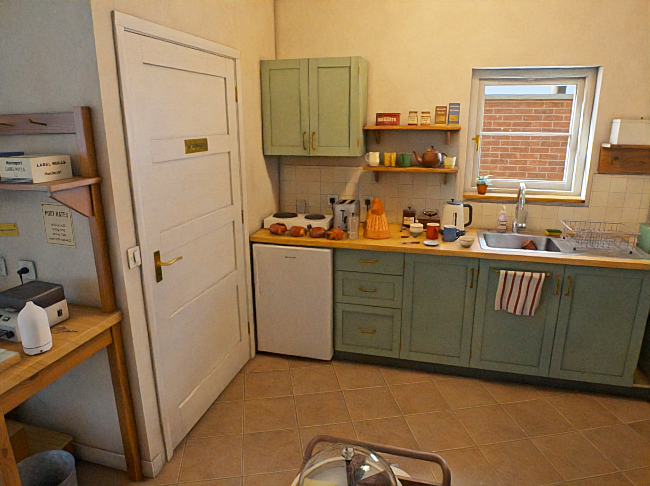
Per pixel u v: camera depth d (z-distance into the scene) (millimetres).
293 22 3114
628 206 2834
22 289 1677
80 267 1855
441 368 2929
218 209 2571
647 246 2516
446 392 2725
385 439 2324
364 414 2527
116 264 1797
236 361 2908
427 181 3143
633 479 2018
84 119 1612
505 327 2688
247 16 2722
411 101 3040
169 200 2100
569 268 2492
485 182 3043
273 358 3134
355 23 3005
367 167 3032
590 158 2834
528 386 2773
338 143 2947
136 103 1806
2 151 1810
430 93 2994
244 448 2263
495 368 2765
